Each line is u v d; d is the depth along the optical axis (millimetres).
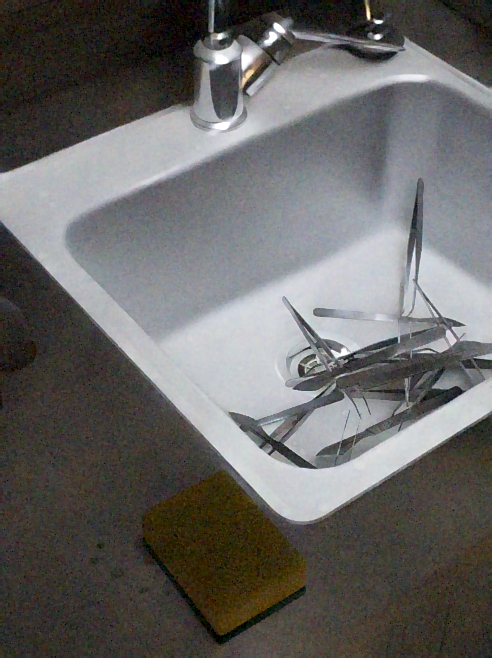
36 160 1050
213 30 1026
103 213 1014
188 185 1058
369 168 1204
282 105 1115
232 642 705
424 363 1072
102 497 783
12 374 864
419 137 1194
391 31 1189
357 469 798
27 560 747
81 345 886
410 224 1261
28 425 828
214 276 1148
